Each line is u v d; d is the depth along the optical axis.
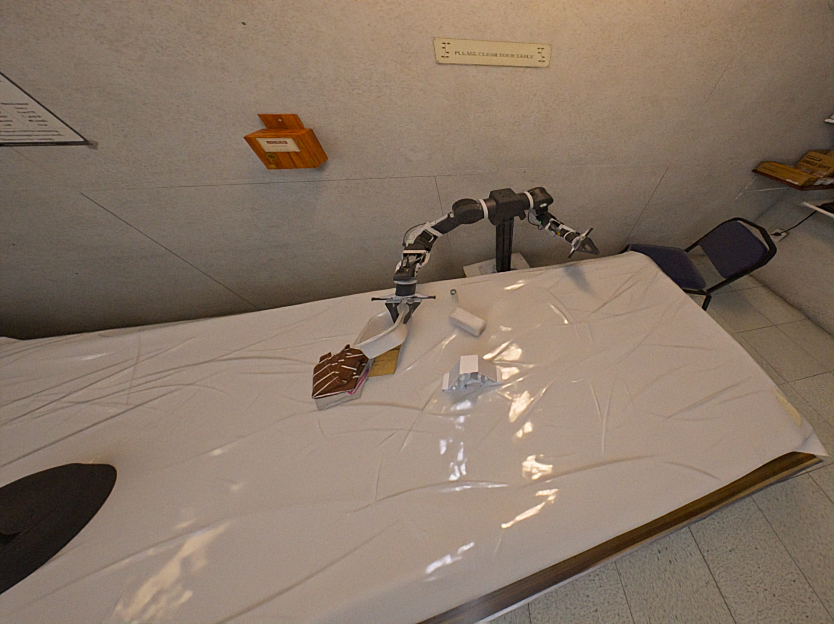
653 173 1.389
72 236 1.018
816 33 0.999
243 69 0.748
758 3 0.883
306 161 0.880
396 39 0.766
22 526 0.456
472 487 0.582
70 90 0.710
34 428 0.638
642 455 0.638
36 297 1.200
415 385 0.756
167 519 0.526
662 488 0.589
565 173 1.270
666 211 1.667
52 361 0.764
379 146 0.992
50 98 0.714
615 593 0.801
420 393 0.738
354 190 1.111
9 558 0.442
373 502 0.556
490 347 0.863
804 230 1.702
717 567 0.850
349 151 0.983
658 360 0.849
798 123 1.326
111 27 0.641
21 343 0.811
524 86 0.933
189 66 0.721
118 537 0.504
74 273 1.144
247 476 0.583
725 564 0.856
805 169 1.454
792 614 0.783
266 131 0.843
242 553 0.494
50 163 0.826
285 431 0.653
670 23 0.875
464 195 1.248
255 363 0.789
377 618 0.446
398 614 0.451
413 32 0.762
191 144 0.863
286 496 0.559
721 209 1.775
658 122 1.157
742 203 1.771
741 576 0.837
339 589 0.459
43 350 0.782
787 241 1.801
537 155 1.161
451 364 0.811
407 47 0.785
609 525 0.541
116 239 1.064
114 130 0.795
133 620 0.433
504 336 0.899
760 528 0.926
